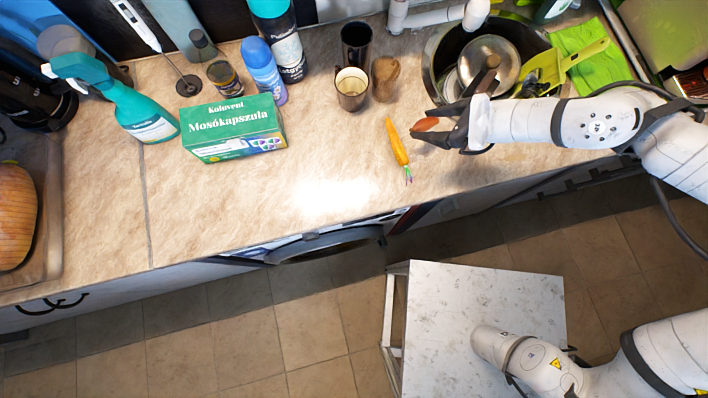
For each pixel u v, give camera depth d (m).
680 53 0.749
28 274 0.686
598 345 1.520
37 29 0.691
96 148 0.763
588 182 1.193
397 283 1.580
